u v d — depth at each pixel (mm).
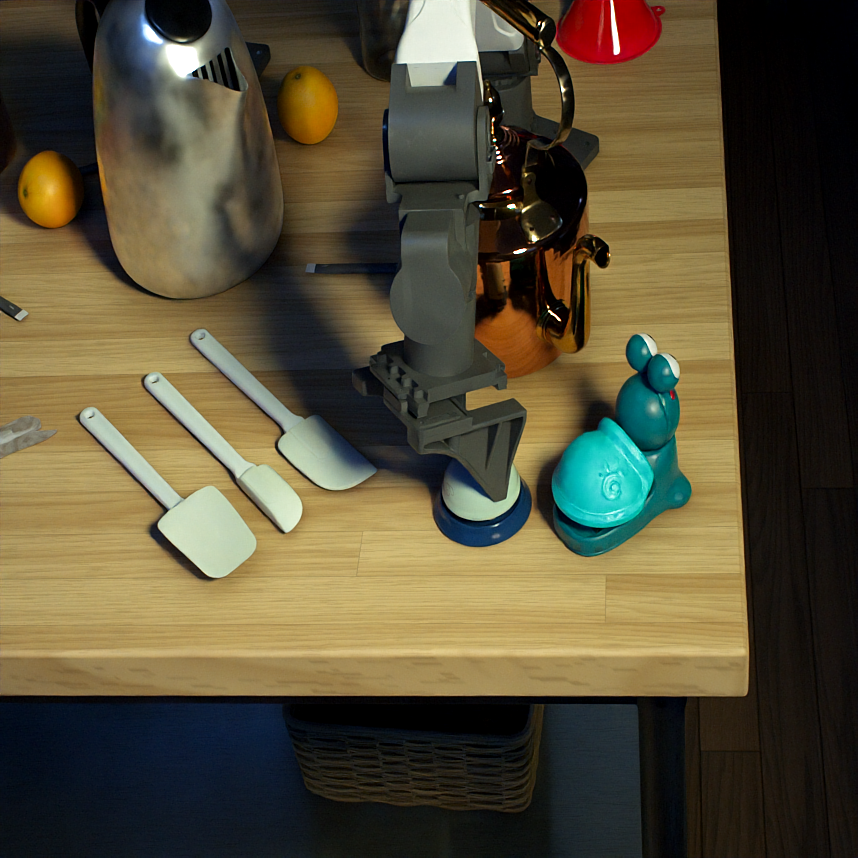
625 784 2086
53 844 2117
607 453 1434
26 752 2215
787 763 2401
